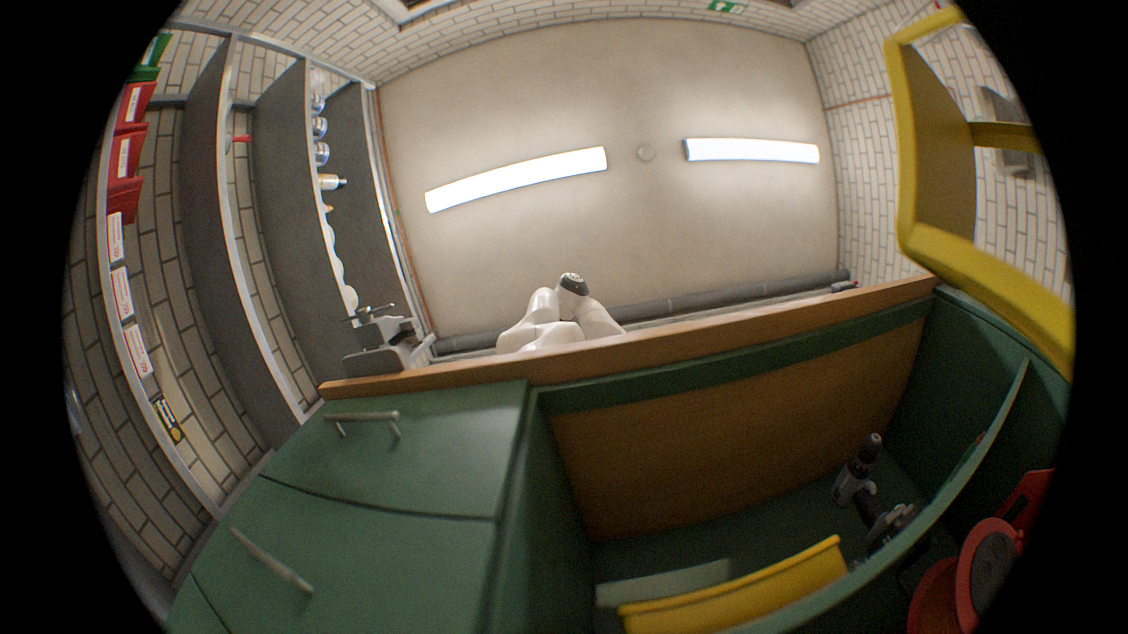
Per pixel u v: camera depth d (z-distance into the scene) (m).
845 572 0.147
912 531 0.079
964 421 0.213
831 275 1.791
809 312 0.396
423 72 1.417
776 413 0.481
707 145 1.570
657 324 1.922
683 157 1.688
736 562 0.486
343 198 1.053
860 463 0.308
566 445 0.506
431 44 1.171
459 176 1.769
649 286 2.063
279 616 0.074
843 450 0.553
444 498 0.243
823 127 1.430
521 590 0.194
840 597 0.081
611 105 1.565
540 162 1.667
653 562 0.562
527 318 0.856
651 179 1.765
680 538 0.607
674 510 0.602
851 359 0.432
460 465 0.286
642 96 1.526
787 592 0.168
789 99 1.386
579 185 1.798
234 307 0.428
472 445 0.315
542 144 1.688
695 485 0.561
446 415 0.382
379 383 0.466
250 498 0.207
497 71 1.457
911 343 0.415
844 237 1.720
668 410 0.472
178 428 0.186
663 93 1.505
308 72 0.491
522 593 0.193
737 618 0.168
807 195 1.700
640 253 1.971
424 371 0.463
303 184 0.667
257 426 0.609
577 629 0.312
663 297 2.092
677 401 0.464
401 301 1.262
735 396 0.462
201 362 0.422
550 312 0.899
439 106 1.548
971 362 0.211
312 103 0.599
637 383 0.427
